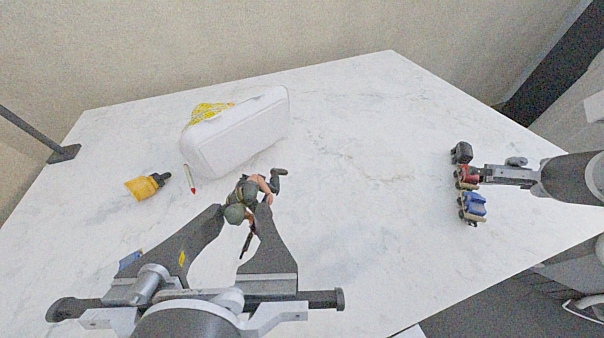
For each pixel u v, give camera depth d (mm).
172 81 814
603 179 178
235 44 798
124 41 680
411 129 572
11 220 441
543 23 1326
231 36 774
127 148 578
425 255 353
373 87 732
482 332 849
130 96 800
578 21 1092
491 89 1673
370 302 313
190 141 319
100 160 551
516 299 918
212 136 334
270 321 114
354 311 306
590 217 383
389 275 336
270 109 389
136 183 427
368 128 584
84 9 600
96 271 363
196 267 359
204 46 767
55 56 649
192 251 166
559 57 1191
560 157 219
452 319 881
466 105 633
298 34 852
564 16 1349
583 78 792
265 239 157
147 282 116
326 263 352
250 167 507
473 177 399
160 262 138
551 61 1225
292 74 830
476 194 382
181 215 428
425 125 580
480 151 505
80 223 428
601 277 705
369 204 423
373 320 298
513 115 1479
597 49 1061
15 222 437
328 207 423
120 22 645
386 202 424
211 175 395
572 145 714
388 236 378
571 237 361
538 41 1440
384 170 480
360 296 319
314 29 860
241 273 131
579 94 777
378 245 368
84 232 414
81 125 664
